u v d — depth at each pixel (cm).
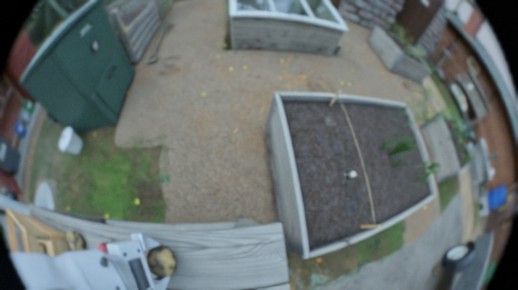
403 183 77.7
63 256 5.8
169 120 118.4
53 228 17.6
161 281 18.6
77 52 48.5
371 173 78.0
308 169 75.7
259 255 25.2
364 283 84.3
